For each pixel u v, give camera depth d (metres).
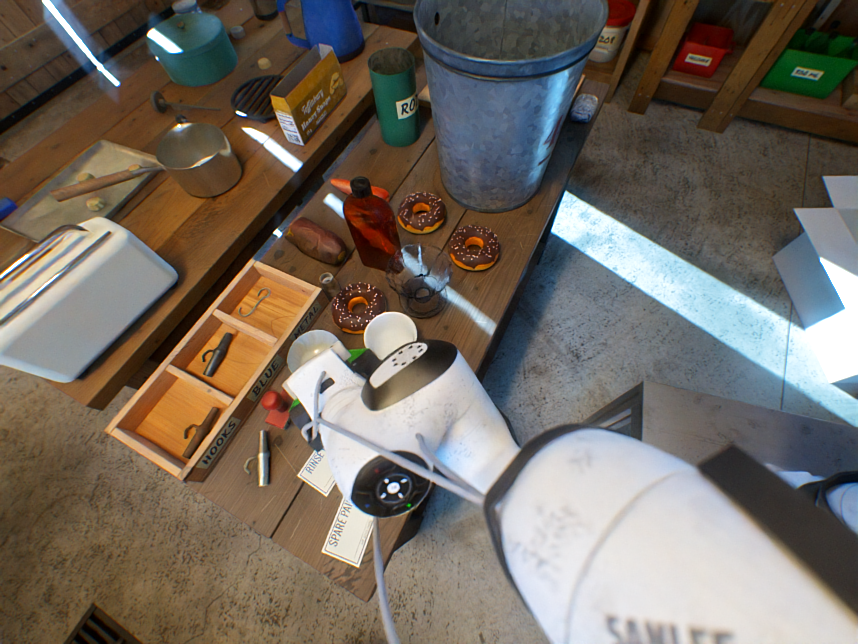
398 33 1.095
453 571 1.125
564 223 1.700
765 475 0.140
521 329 1.473
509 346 1.443
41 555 1.199
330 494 0.573
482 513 1.191
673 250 1.605
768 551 0.123
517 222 0.795
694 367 1.371
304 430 0.421
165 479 1.284
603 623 0.135
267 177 0.850
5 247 0.792
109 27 2.438
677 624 0.118
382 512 0.319
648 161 1.848
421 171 0.878
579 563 0.149
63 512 1.253
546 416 1.317
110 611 1.123
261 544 1.182
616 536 0.145
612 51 1.891
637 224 1.677
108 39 2.456
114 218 0.815
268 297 0.729
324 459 0.595
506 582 1.107
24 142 2.150
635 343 1.424
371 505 0.314
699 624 0.115
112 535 1.215
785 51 1.684
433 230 0.780
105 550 1.196
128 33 2.537
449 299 0.718
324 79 0.875
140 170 0.751
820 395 1.305
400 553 1.153
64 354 0.593
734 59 1.936
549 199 0.819
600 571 0.142
